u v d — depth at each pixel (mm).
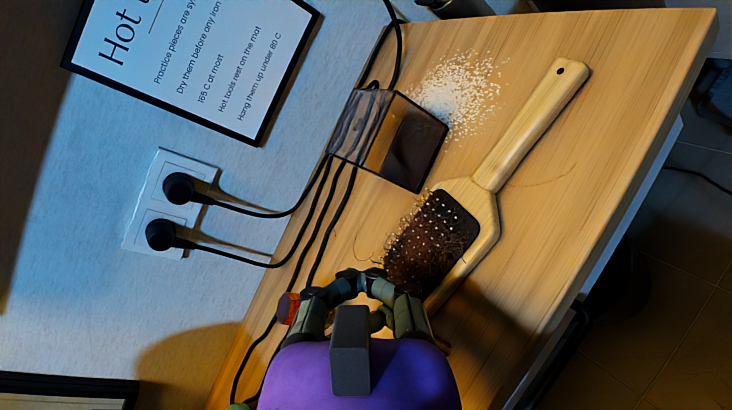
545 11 321
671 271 739
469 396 245
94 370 495
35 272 410
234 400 528
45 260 411
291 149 524
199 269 522
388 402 120
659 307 737
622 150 214
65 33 342
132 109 403
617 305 593
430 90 385
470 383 248
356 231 413
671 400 666
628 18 233
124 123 404
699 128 768
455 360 263
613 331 795
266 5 421
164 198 448
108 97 386
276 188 535
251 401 477
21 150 359
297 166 539
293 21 444
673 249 748
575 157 238
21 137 355
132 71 378
